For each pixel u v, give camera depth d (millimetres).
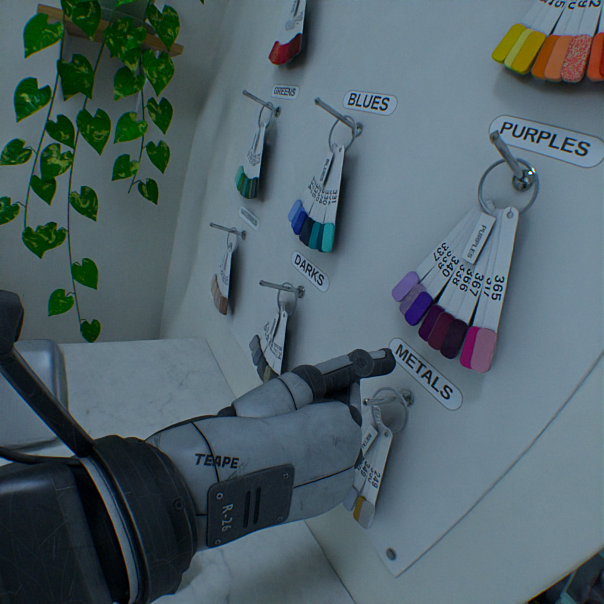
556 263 198
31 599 71
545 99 196
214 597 324
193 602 313
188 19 704
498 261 209
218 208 704
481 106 235
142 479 104
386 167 315
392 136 308
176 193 925
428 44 269
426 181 279
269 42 544
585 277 183
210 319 733
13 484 79
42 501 81
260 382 551
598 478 183
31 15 543
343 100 363
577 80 163
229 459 128
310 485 150
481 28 228
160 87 533
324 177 352
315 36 405
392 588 318
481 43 230
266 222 500
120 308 1012
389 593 321
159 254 993
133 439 126
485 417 235
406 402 291
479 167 240
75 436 106
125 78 505
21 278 807
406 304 276
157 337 1138
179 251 938
